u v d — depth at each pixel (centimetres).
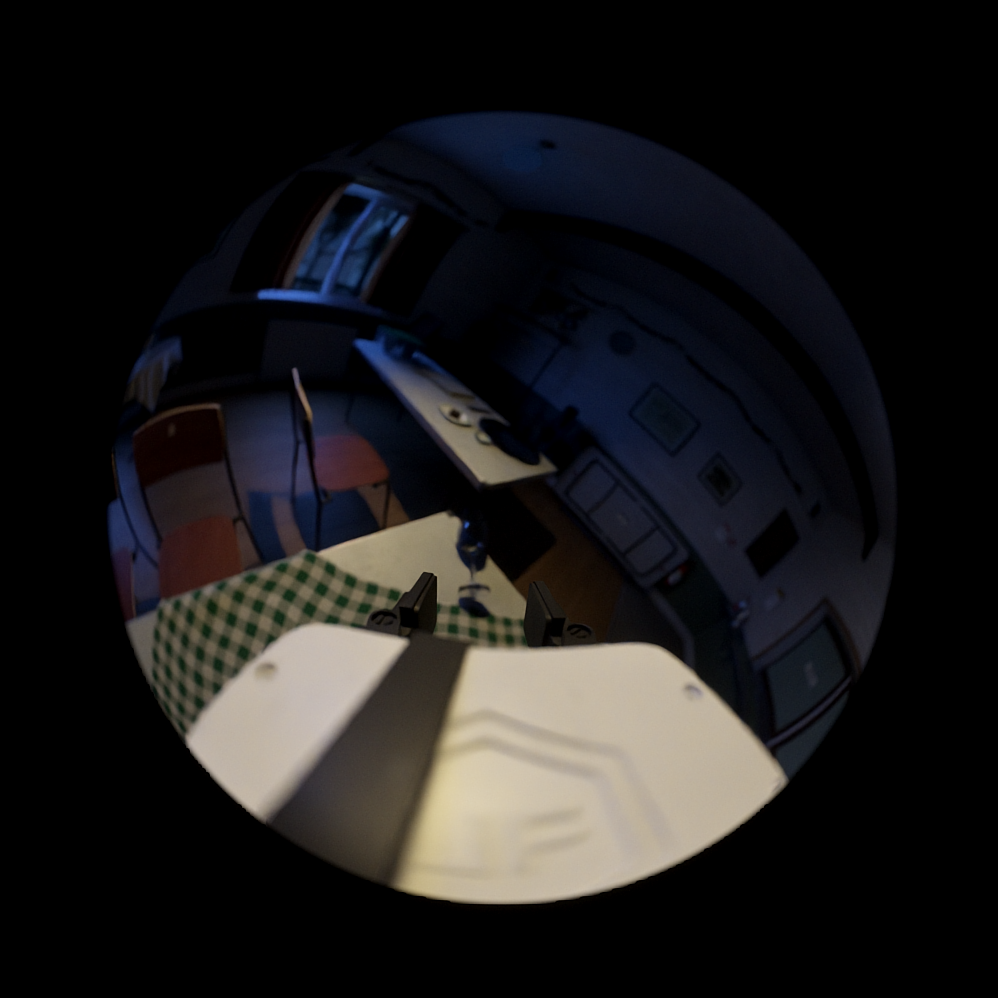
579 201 71.5
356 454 98.2
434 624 10.9
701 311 124.1
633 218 63.7
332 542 104.5
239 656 14.2
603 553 263.4
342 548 39.8
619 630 183.6
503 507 219.9
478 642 42.7
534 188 70.0
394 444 193.4
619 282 187.6
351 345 179.7
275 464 105.1
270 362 120.1
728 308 86.5
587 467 263.5
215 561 31.2
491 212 120.6
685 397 195.7
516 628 50.0
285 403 139.9
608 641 165.6
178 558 18.9
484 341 296.1
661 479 236.0
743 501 176.6
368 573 40.0
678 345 180.1
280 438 118.2
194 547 26.0
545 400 297.1
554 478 316.0
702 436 195.2
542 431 245.3
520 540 199.2
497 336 311.4
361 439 107.2
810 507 106.2
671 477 228.3
